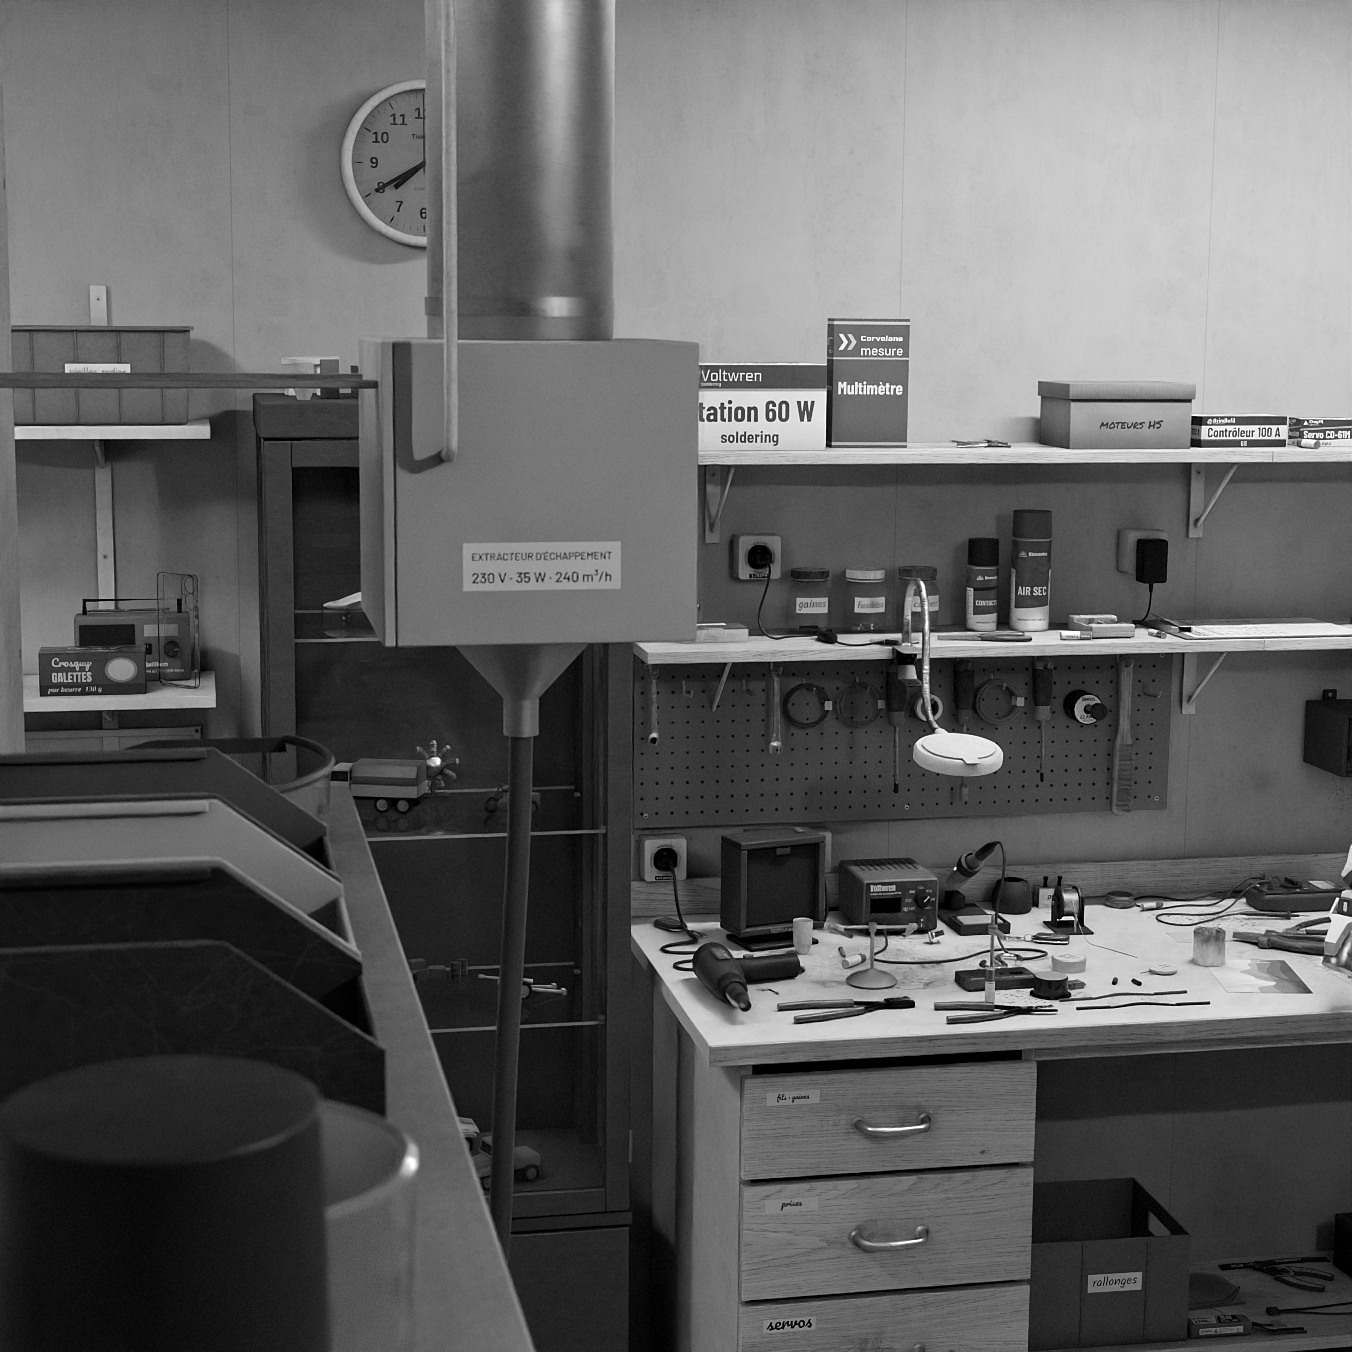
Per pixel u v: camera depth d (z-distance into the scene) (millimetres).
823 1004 3357
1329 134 3922
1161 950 3682
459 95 1489
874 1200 3299
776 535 3784
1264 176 3910
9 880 813
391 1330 477
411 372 1452
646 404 1484
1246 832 4081
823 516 3847
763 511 3825
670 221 3725
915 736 3898
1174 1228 3849
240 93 3567
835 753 3875
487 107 1482
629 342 1477
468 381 1459
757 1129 3249
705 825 3850
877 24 3744
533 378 1467
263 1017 737
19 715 1830
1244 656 4031
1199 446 3768
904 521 3875
